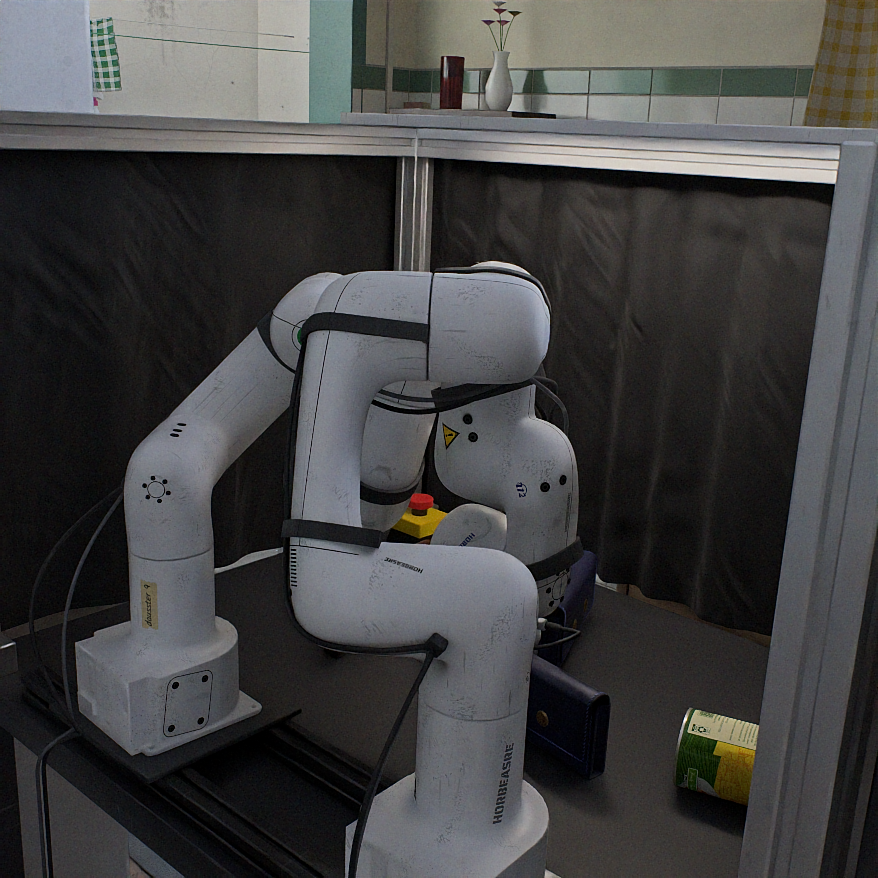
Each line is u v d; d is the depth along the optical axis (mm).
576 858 930
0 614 1285
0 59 1197
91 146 1170
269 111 4443
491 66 2373
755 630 1375
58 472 1302
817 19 1870
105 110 3997
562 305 1468
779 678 510
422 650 723
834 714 494
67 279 1248
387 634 727
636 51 2122
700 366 1356
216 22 4255
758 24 1944
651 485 1446
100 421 1308
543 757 1079
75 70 1262
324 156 1480
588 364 1471
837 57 1812
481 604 722
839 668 489
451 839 767
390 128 1489
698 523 1409
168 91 4169
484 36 2371
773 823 528
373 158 1559
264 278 1460
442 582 726
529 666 757
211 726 1031
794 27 1900
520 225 1510
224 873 897
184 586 1001
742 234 1287
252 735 1038
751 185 1266
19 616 1306
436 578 727
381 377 772
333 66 2424
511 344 754
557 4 2227
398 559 737
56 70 1246
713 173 1231
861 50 1805
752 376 1296
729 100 2003
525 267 1522
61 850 1494
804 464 482
